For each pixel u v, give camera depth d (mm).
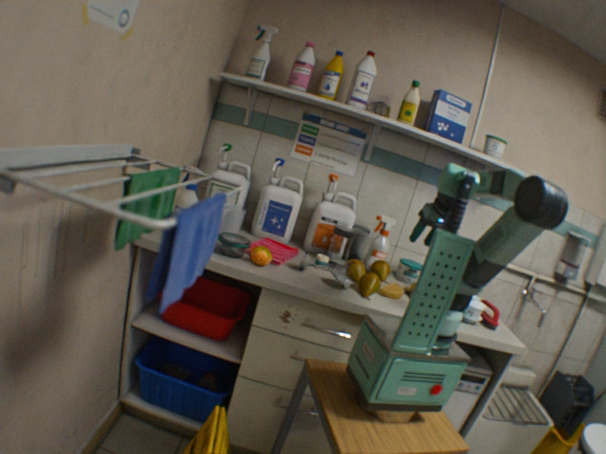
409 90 1586
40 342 835
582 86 1626
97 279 1116
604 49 1431
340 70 1617
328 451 1461
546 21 1523
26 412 785
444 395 977
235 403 1437
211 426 958
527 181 735
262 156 1824
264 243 1623
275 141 1806
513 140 1728
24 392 772
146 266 1451
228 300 1744
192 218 618
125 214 511
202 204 685
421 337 906
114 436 1400
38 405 848
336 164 1807
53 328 895
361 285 1400
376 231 1699
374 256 1708
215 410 1018
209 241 810
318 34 1698
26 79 553
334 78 1621
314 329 1350
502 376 1368
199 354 1921
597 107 1633
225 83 1763
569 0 1214
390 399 942
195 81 1434
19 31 479
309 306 1334
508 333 1404
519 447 1570
